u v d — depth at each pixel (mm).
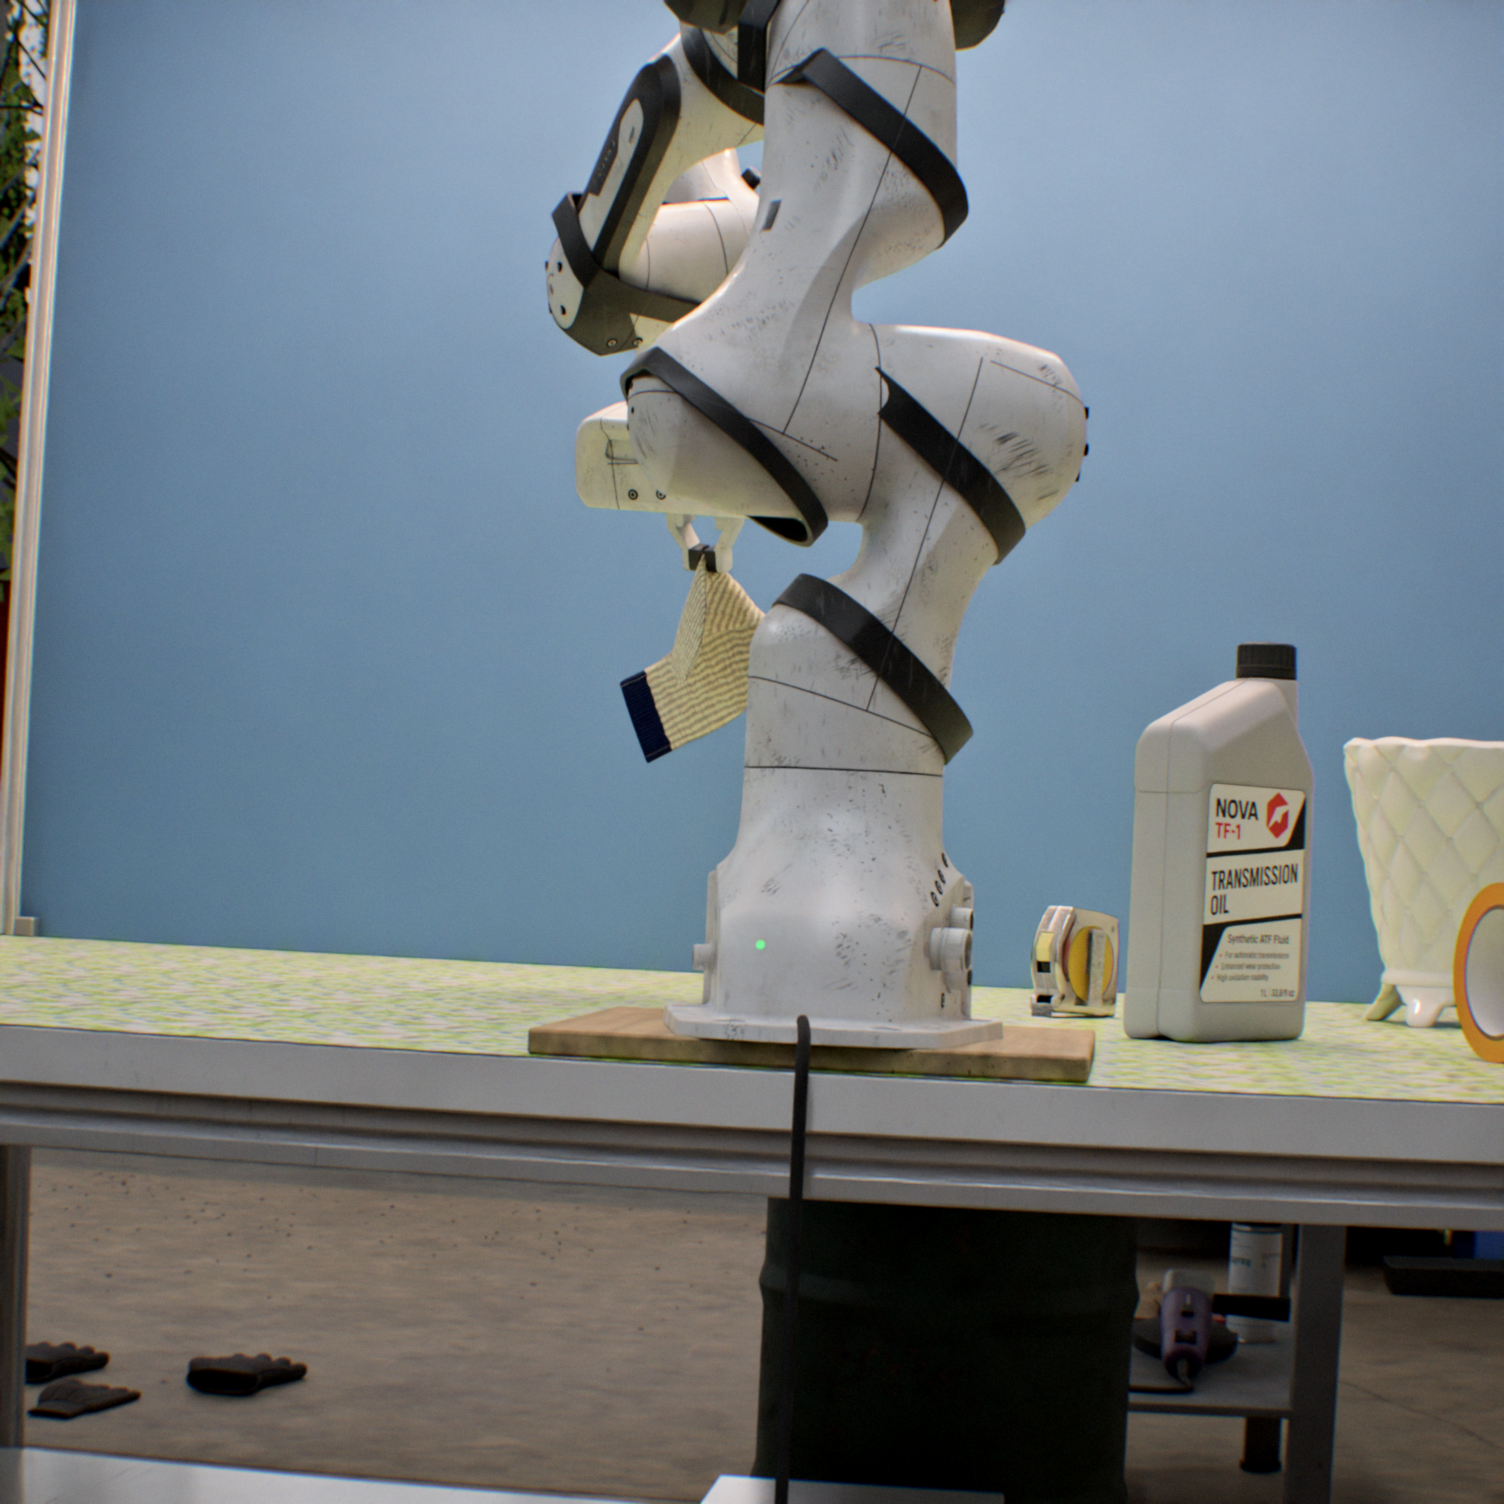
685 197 2307
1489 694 2865
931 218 1782
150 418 3032
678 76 2094
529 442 2984
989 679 2923
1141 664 2906
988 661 2924
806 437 1735
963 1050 1636
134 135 3044
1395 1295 6373
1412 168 2888
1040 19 2936
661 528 2966
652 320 2242
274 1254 6289
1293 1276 6644
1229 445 2902
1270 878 2121
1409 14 2892
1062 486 1781
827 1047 1641
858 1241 3036
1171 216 2915
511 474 2985
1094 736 2909
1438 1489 4288
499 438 2988
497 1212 7240
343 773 2996
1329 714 2883
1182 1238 7113
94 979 2233
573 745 2970
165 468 3028
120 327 3039
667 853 2955
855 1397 3029
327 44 3022
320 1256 6300
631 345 2259
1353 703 2880
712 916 1800
